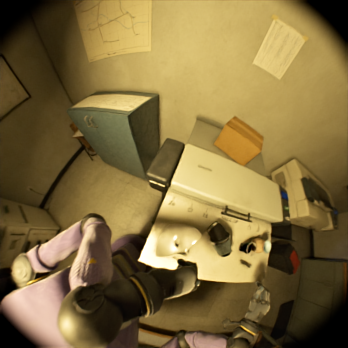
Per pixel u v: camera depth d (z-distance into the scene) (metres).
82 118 0.616
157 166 0.405
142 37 0.307
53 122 0.837
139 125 0.652
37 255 0.097
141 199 1.290
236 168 0.434
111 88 0.719
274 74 0.254
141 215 1.187
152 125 0.855
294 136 0.447
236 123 0.491
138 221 1.145
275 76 0.259
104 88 0.726
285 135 0.495
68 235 0.178
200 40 0.278
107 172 1.433
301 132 0.387
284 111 0.379
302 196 0.399
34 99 0.440
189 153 0.448
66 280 0.107
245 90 0.431
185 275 0.110
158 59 0.440
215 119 0.721
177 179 0.378
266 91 0.361
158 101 0.746
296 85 0.215
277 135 0.540
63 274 0.116
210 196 0.358
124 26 0.232
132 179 1.419
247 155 0.483
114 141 0.773
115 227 1.067
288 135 0.477
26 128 0.490
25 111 0.400
